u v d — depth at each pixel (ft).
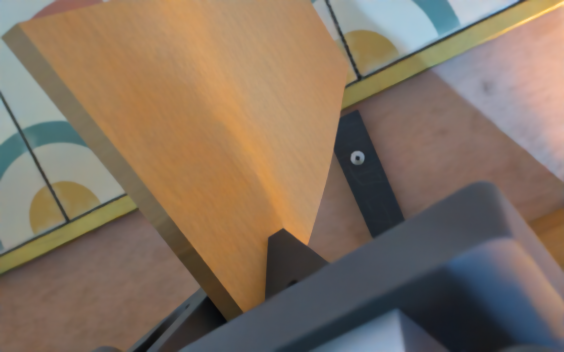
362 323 0.188
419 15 1.091
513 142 1.156
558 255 0.885
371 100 1.164
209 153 0.378
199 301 0.350
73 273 1.312
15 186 1.245
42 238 1.261
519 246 0.164
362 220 1.221
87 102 0.293
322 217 1.228
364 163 1.171
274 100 0.508
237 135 0.422
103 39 0.326
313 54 0.670
